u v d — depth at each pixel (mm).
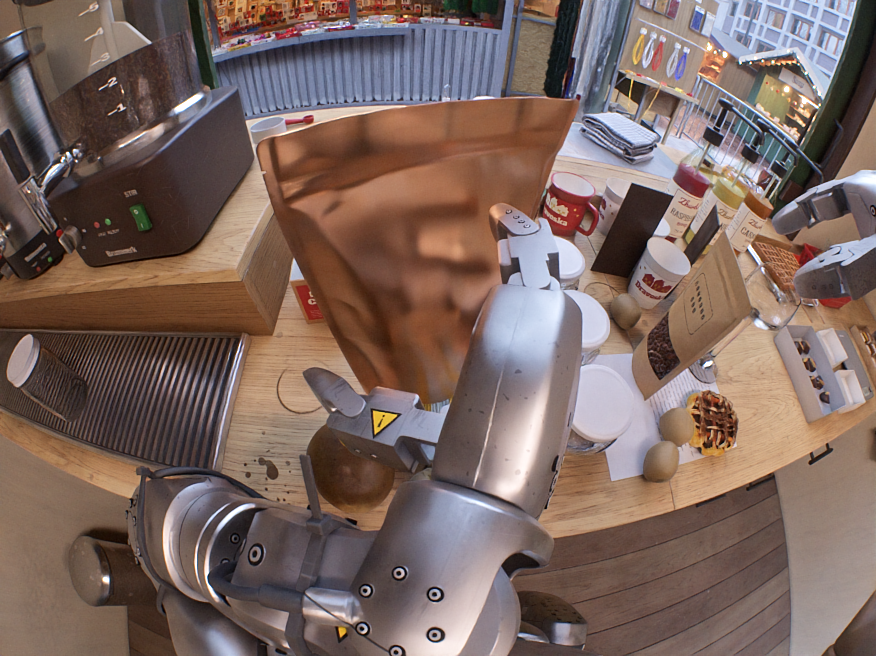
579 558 989
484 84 3054
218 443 316
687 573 905
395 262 207
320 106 3155
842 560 488
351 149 152
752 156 391
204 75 410
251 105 3002
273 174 142
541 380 98
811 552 695
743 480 321
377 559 79
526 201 231
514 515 83
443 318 257
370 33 2339
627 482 332
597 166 660
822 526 691
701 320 291
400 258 207
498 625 63
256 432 345
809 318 478
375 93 3103
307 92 2999
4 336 337
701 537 988
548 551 86
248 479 313
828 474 754
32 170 204
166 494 115
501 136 187
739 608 750
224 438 328
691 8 1385
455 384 359
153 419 315
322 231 179
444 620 63
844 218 521
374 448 133
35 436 268
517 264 148
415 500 89
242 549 88
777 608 682
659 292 445
